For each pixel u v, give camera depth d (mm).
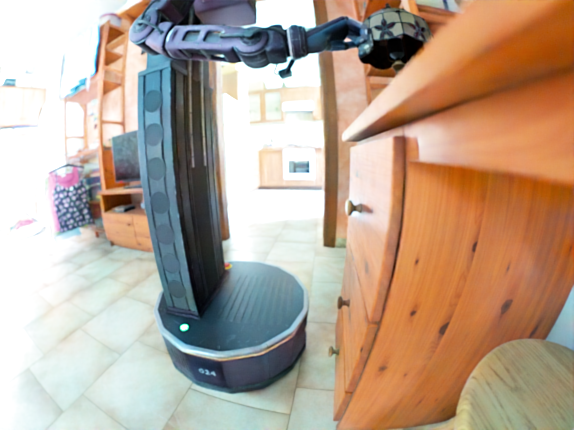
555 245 149
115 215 1533
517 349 123
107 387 455
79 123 1888
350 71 1243
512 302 194
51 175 1246
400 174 218
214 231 710
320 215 2475
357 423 344
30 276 1011
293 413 445
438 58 67
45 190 1357
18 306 681
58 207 1332
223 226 1783
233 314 577
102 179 1624
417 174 209
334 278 1167
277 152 4178
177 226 499
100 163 1589
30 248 1506
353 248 489
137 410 406
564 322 134
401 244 233
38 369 400
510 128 58
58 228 1379
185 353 450
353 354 332
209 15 438
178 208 490
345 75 1260
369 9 808
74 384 416
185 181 520
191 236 552
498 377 108
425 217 217
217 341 473
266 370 480
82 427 282
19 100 1601
